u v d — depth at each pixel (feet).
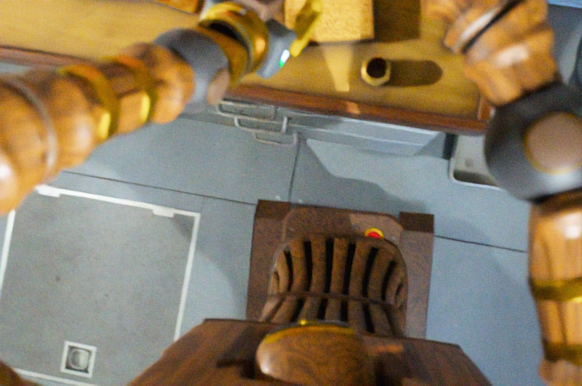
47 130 1.132
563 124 1.426
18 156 1.080
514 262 5.561
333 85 2.689
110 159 5.943
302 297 3.752
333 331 1.853
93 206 5.953
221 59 1.679
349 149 5.717
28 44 2.829
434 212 5.636
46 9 2.822
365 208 5.698
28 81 1.153
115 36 2.789
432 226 5.257
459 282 5.607
